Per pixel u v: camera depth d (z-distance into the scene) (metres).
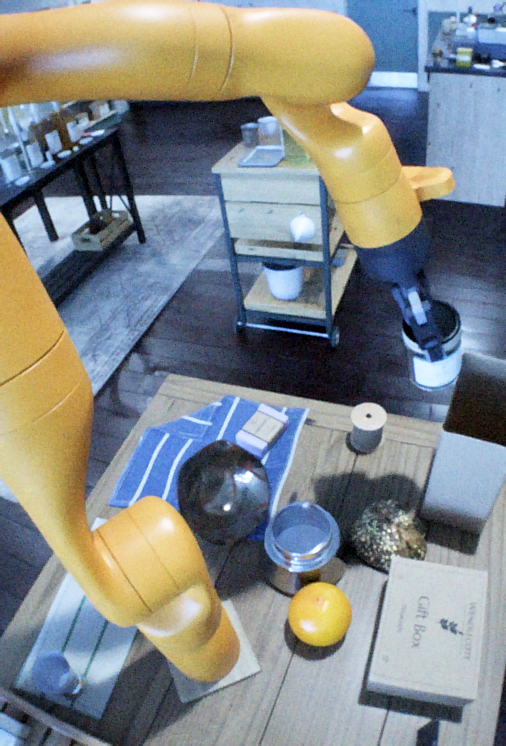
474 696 0.488
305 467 0.839
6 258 0.256
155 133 5.354
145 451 0.905
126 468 0.881
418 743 0.491
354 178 0.400
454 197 3.255
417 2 4.954
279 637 0.638
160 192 3.961
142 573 0.386
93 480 1.928
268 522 0.770
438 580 0.600
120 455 0.907
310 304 2.323
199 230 3.335
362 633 0.626
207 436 0.913
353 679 0.583
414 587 0.599
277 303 2.360
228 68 0.299
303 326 2.451
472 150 2.978
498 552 0.676
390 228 0.430
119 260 3.186
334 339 2.243
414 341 0.545
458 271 2.641
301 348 2.336
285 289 2.316
